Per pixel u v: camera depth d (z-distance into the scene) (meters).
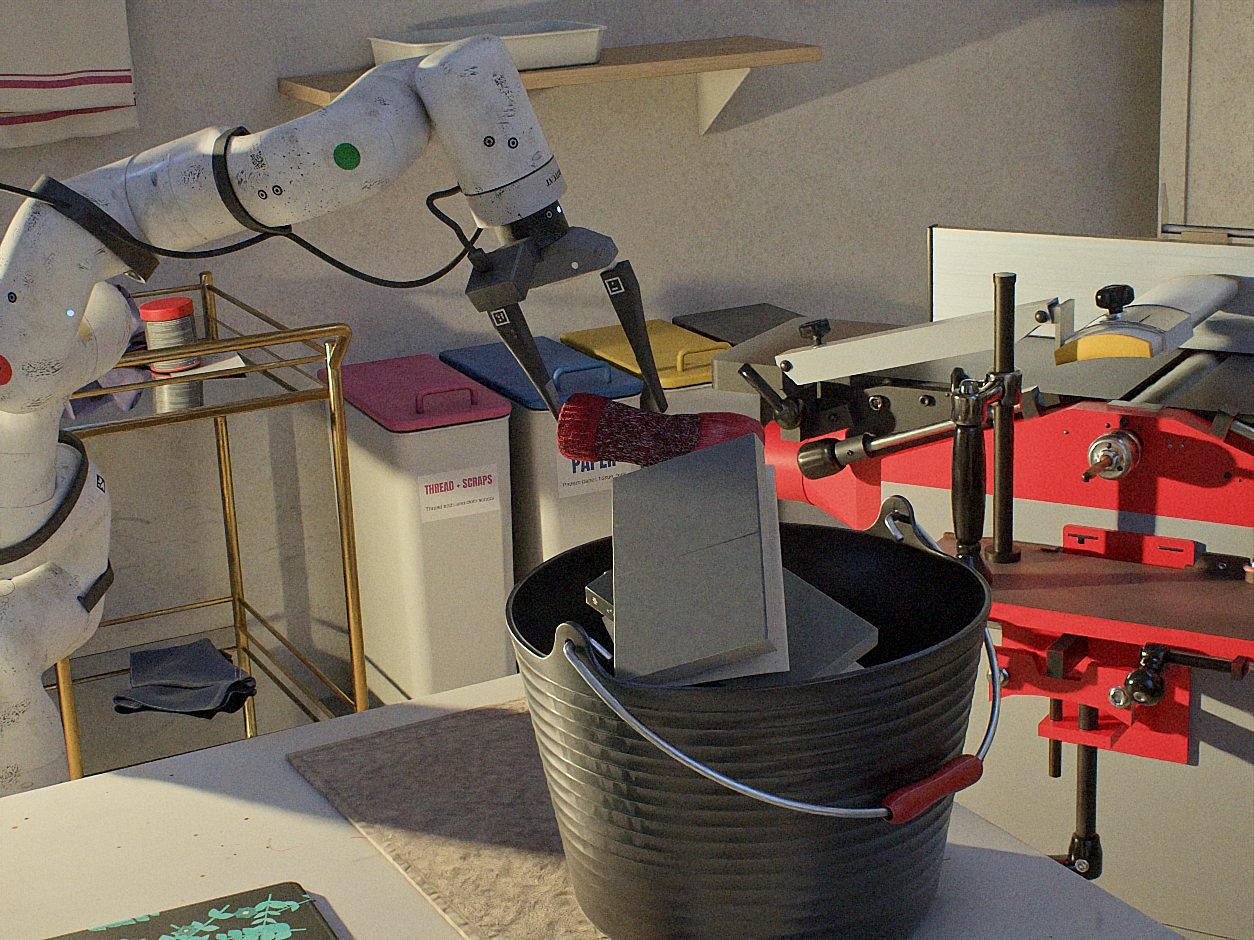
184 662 3.503
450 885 1.588
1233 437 2.351
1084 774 2.361
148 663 3.521
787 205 4.064
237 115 3.572
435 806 1.717
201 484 3.697
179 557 3.711
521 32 3.714
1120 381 2.502
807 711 1.347
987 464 2.480
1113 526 2.421
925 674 1.379
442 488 3.376
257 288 3.657
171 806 1.748
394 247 3.746
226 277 3.629
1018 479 2.465
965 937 1.492
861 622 1.418
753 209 4.035
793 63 3.998
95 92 3.377
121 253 1.698
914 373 2.578
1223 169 4.013
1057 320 2.366
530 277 1.619
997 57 4.188
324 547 3.823
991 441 2.470
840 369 2.513
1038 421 2.434
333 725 1.893
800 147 4.046
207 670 3.476
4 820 1.736
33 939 1.545
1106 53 4.296
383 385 3.535
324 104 3.378
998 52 4.186
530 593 1.545
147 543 3.681
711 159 3.972
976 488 2.294
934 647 1.379
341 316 3.734
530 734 1.845
